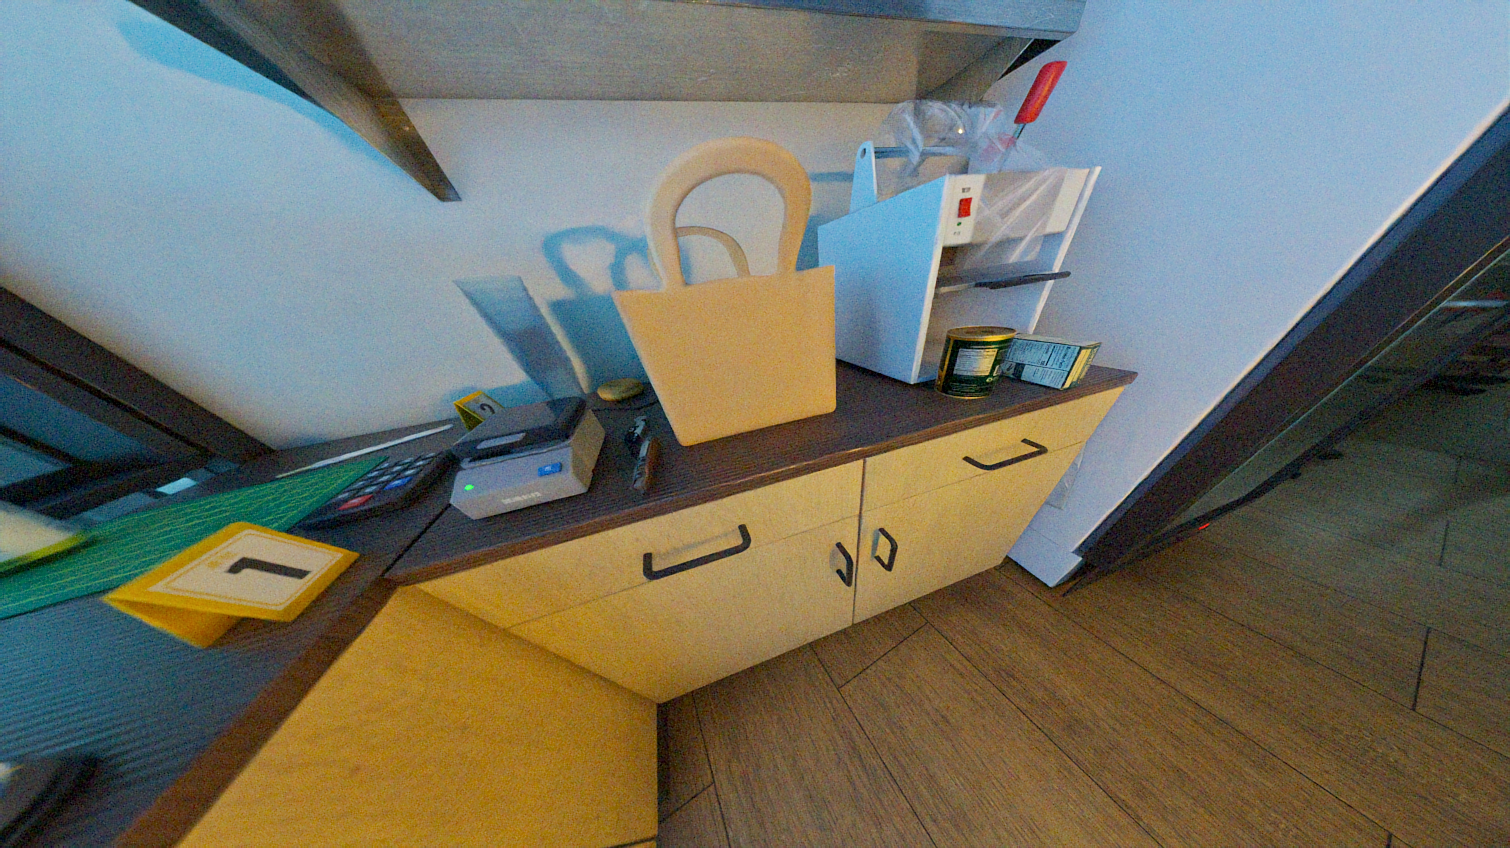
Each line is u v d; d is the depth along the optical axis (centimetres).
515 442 31.5
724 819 53.9
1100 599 79.7
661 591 40.0
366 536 30.5
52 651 22.3
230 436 52.9
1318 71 31.3
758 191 58.0
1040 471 56.0
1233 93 35.7
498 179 46.9
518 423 33.7
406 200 45.3
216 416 52.2
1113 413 56.4
